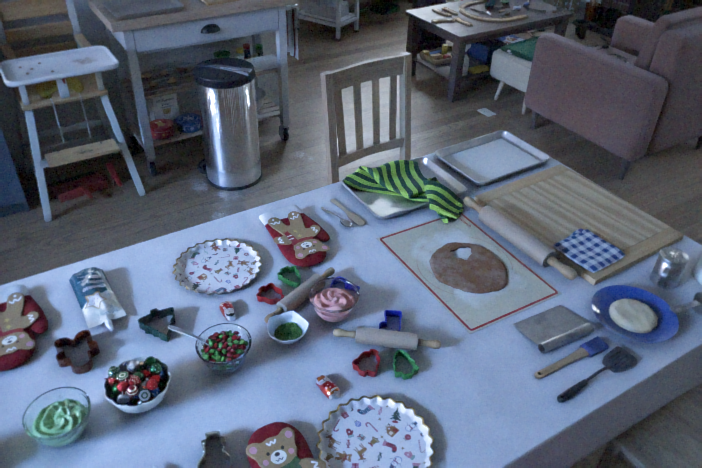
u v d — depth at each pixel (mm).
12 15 2909
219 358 1306
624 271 1664
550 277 1637
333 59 4848
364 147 2554
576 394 1331
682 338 1471
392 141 2607
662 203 3325
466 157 2126
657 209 3278
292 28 3526
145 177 3408
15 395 1293
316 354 1403
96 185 3269
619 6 5401
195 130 3450
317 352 1408
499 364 1393
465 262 1667
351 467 1178
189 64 3624
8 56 2820
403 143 2643
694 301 1530
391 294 1569
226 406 1284
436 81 4554
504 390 1335
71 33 3072
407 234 1771
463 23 4169
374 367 1377
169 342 1421
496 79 4611
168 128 3366
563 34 4525
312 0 5218
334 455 1198
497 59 4109
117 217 3103
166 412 1268
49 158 2929
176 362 1375
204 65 3083
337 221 1816
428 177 2022
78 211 3137
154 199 3239
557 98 3652
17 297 1496
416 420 1263
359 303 1540
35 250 2880
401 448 1214
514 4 4563
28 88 2966
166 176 3422
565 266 1612
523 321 1501
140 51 2999
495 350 1426
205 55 3647
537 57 3692
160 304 1520
